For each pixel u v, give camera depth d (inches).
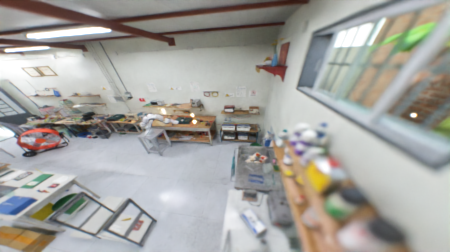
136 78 122.55
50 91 148.60
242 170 66.68
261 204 51.18
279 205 43.67
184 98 128.76
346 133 25.64
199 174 98.62
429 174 14.08
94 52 112.65
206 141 127.35
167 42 94.82
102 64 118.59
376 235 11.90
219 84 114.55
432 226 13.68
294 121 52.14
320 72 36.95
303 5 48.81
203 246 60.15
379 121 21.37
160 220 70.88
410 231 15.41
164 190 87.49
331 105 31.31
